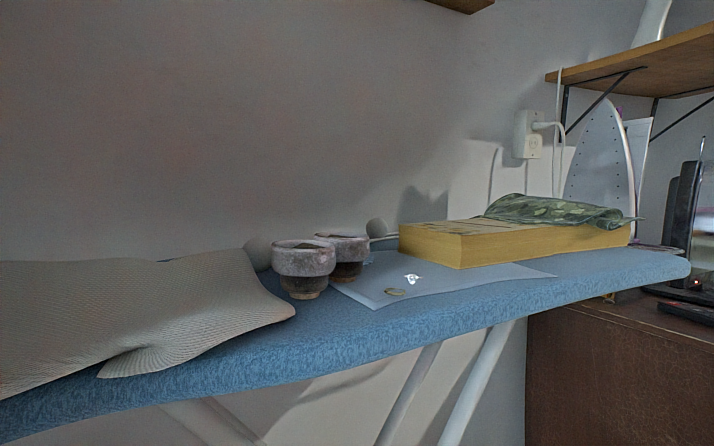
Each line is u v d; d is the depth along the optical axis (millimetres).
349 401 745
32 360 187
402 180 763
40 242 471
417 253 472
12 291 281
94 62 481
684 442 797
